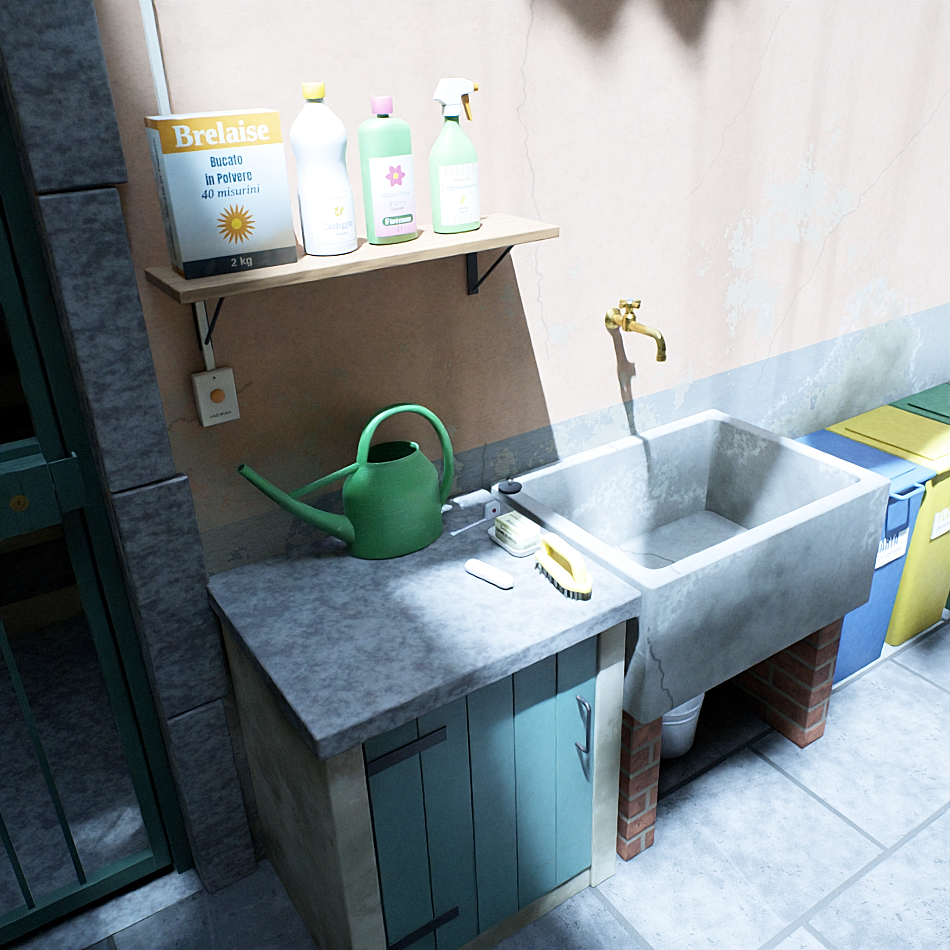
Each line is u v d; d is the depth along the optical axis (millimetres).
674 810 2224
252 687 1740
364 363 1815
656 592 1702
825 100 2301
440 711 1548
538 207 1919
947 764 2329
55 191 1398
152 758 1945
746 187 2252
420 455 1817
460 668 1497
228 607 1682
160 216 1498
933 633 2831
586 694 1764
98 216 1417
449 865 1712
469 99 1739
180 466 1672
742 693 2535
